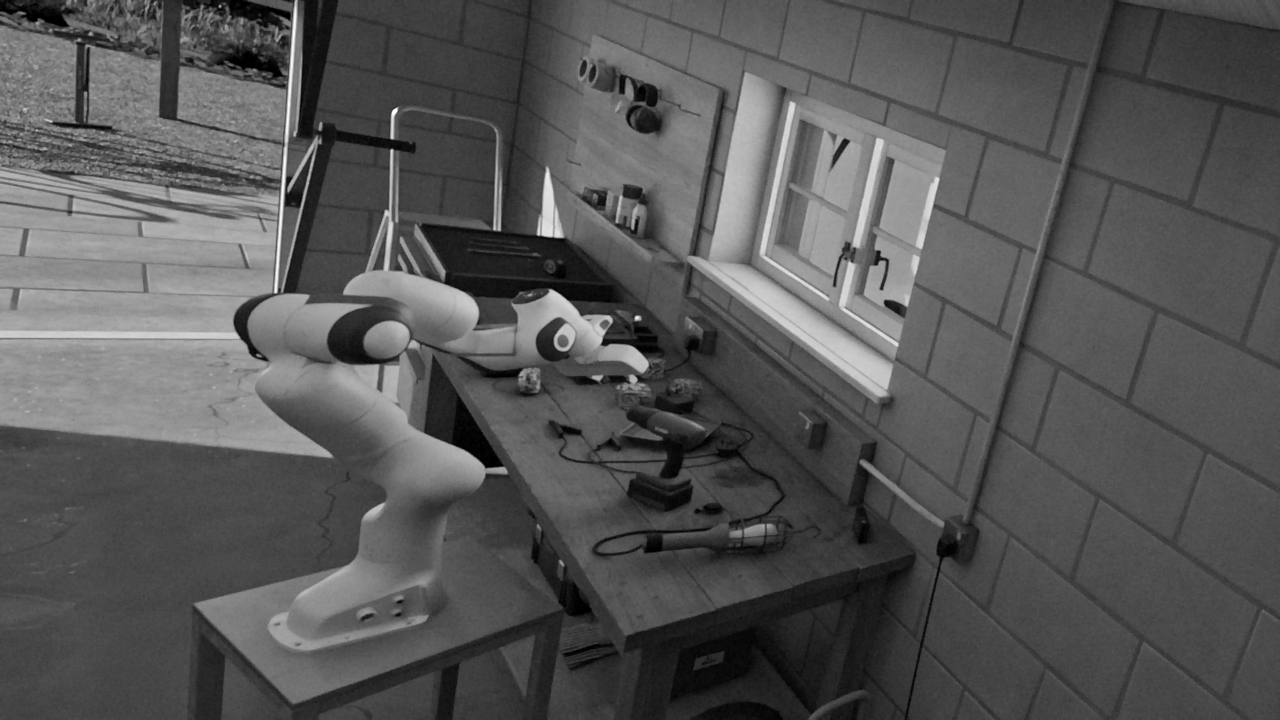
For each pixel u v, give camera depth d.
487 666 2.098
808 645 2.142
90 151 4.459
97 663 1.774
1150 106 1.471
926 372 1.855
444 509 1.387
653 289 2.748
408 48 3.273
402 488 1.313
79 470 2.276
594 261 3.073
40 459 2.267
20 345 2.705
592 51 3.048
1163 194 1.452
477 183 3.618
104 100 5.361
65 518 2.107
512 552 2.251
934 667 1.823
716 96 2.442
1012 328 1.681
